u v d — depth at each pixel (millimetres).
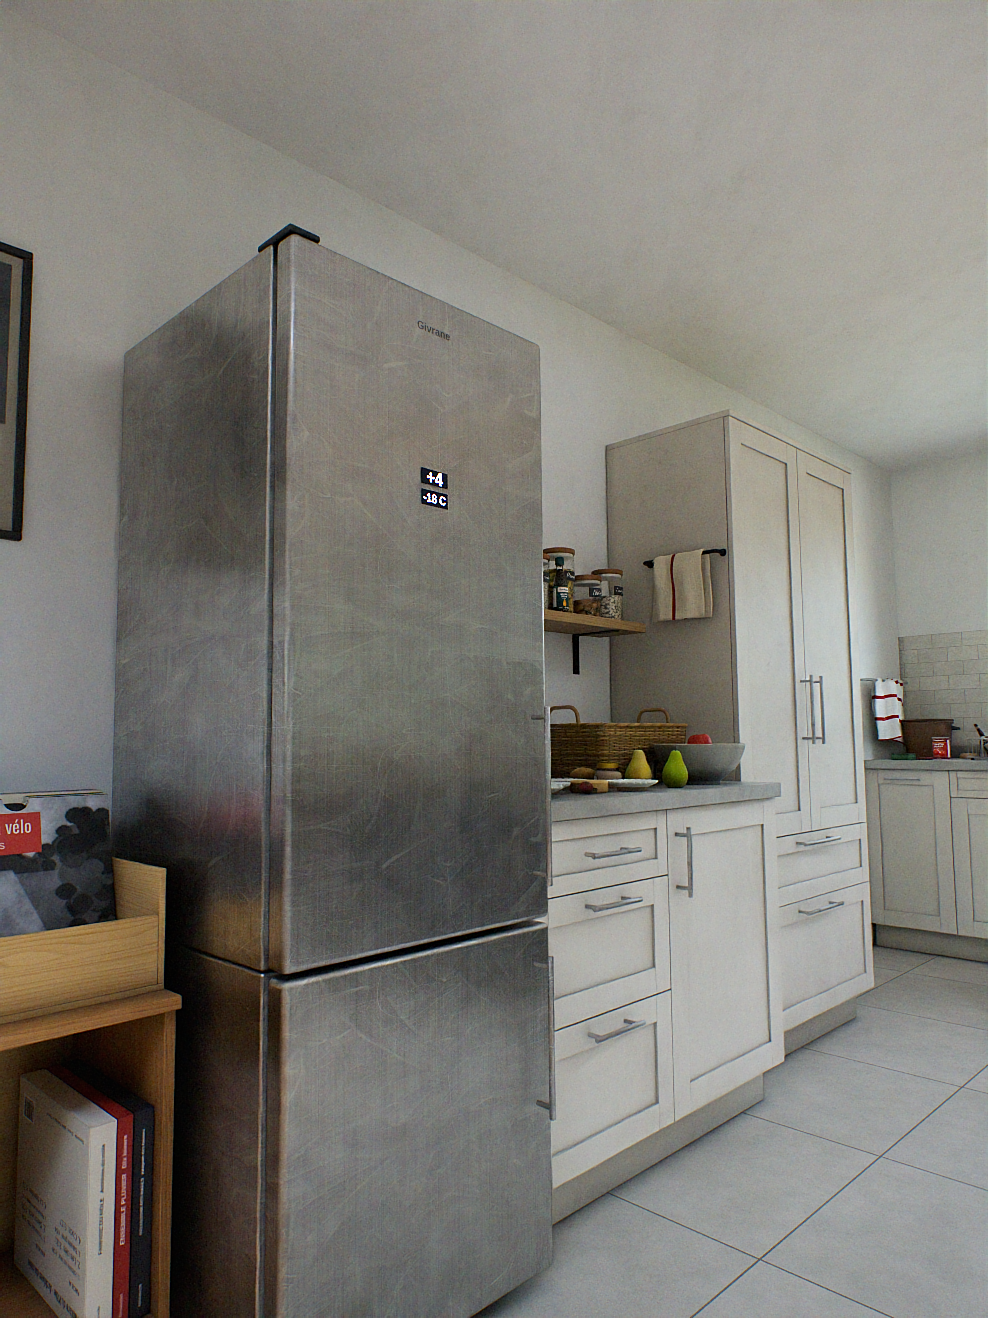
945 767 4122
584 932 1937
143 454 1773
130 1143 1422
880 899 4315
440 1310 1483
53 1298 1438
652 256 2728
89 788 1794
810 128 2160
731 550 2736
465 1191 1539
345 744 1425
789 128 2159
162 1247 1426
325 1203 1342
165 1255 1428
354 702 1443
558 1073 1848
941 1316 1586
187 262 2026
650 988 2080
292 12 1801
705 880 2291
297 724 1364
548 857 1688
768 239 2641
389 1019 1449
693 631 2813
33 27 1818
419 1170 1471
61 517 1792
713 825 2322
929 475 4844
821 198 2442
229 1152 1398
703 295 2972
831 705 3164
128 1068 1537
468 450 1668
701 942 2259
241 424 1501
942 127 2161
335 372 1461
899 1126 2358
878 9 1808
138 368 1814
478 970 1596
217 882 1471
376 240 2431
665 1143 2196
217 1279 1402
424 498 1579
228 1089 1410
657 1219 1915
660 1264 1751
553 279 2859
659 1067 2083
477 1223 1553
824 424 4215
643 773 2329
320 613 1408
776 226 2574
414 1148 1467
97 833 1626
